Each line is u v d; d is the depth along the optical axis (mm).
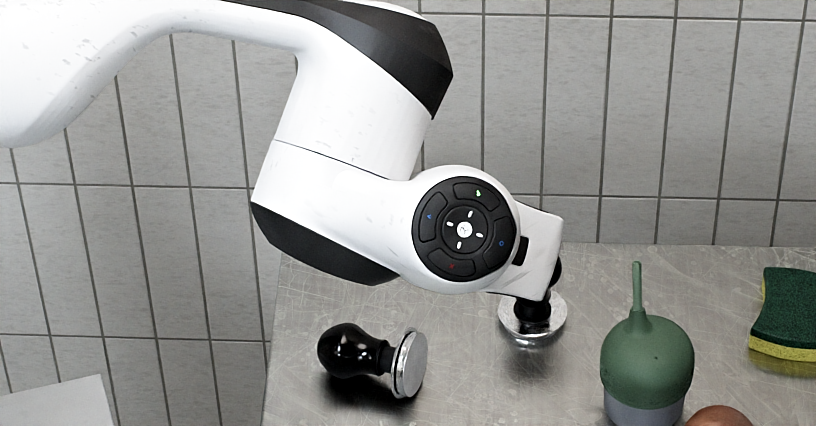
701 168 2428
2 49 1358
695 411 1897
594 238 2519
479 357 1947
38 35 1366
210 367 2725
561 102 2367
